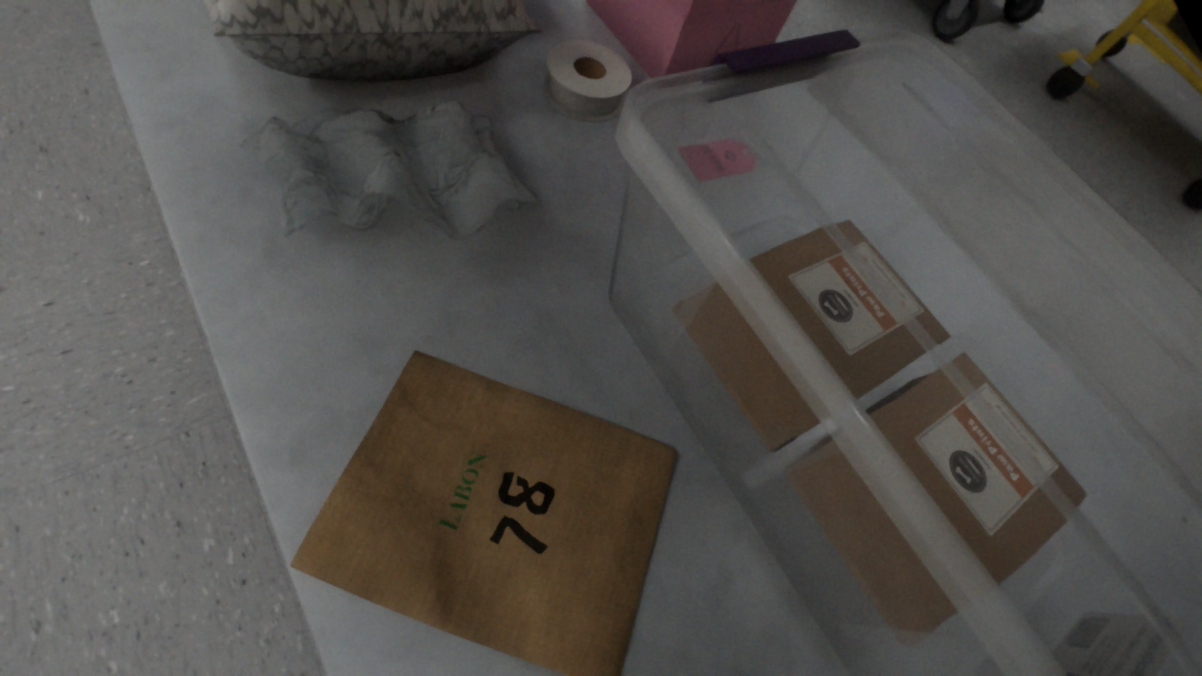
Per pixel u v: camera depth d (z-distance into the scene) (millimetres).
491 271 381
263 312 332
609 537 306
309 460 299
